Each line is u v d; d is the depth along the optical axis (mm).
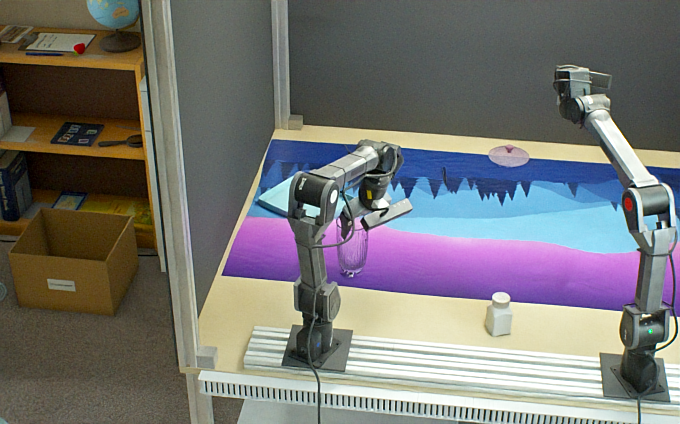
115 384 3387
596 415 2155
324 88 3136
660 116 3027
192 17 2155
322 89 3139
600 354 2258
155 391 3360
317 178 2036
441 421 2926
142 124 3710
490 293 2500
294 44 3071
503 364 2240
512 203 2838
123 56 3641
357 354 2267
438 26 2975
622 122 3055
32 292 3681
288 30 3049
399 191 2889
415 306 2458
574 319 2418
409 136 3156
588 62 2969
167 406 3302
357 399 2213
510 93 3057
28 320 3662
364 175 2203
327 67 3096
